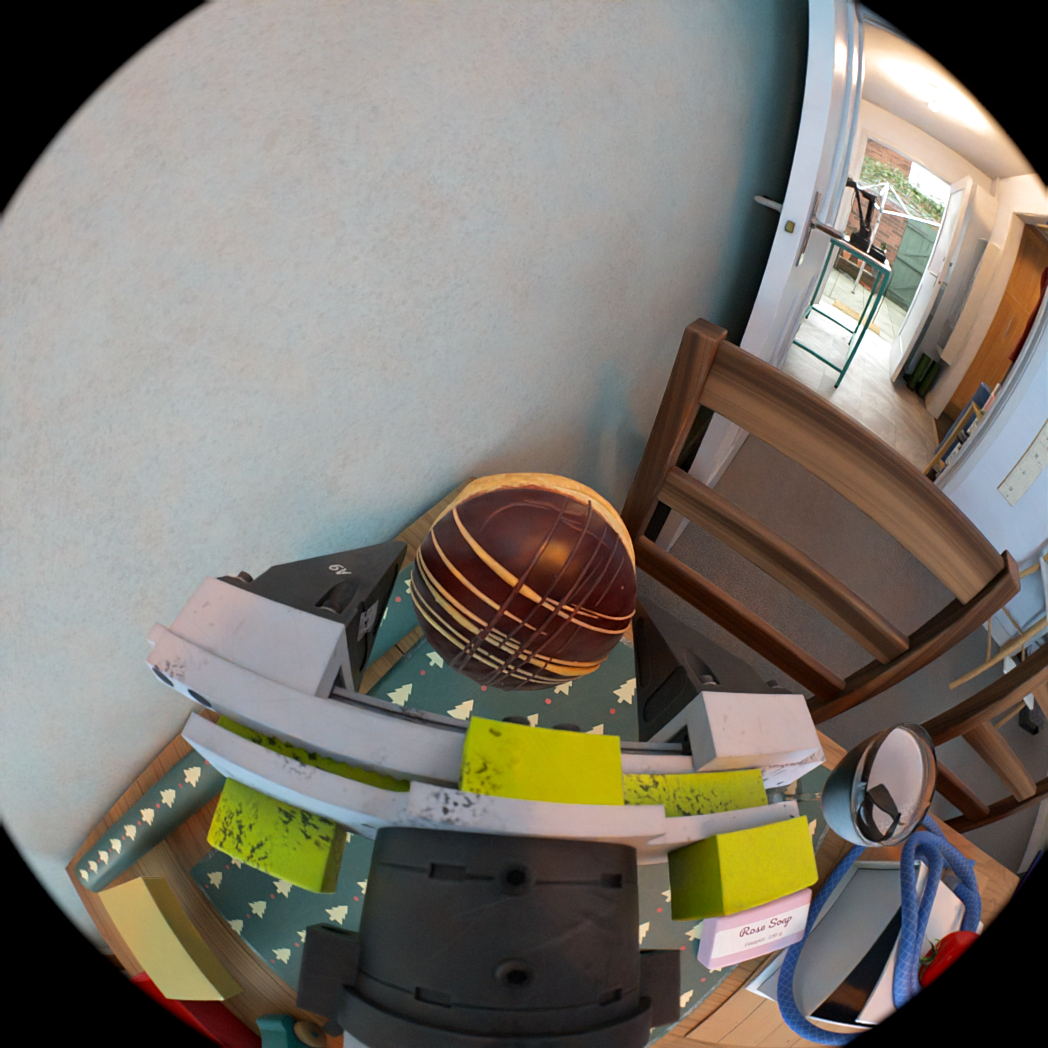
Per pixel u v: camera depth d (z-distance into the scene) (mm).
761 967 125
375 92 119
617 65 189
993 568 176
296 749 64
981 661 888
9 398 53
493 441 447
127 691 188
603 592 128
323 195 153
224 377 177
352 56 88
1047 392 396
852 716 886
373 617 113
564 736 66
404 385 300
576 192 291
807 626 1080
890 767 126
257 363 191
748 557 391
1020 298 811
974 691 818
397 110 138
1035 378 430
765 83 318
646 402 778
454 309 290
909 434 1762
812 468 291
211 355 162
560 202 287
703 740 86
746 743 83
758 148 469
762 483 1429
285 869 51
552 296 369
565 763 62
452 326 300
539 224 290
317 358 224
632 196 347
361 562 121
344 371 248
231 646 69
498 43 127
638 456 957
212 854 172
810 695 946
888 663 307
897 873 115
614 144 272
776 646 422
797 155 305
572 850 51
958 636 217
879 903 102
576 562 124
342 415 269
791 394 272
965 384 1728
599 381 562
